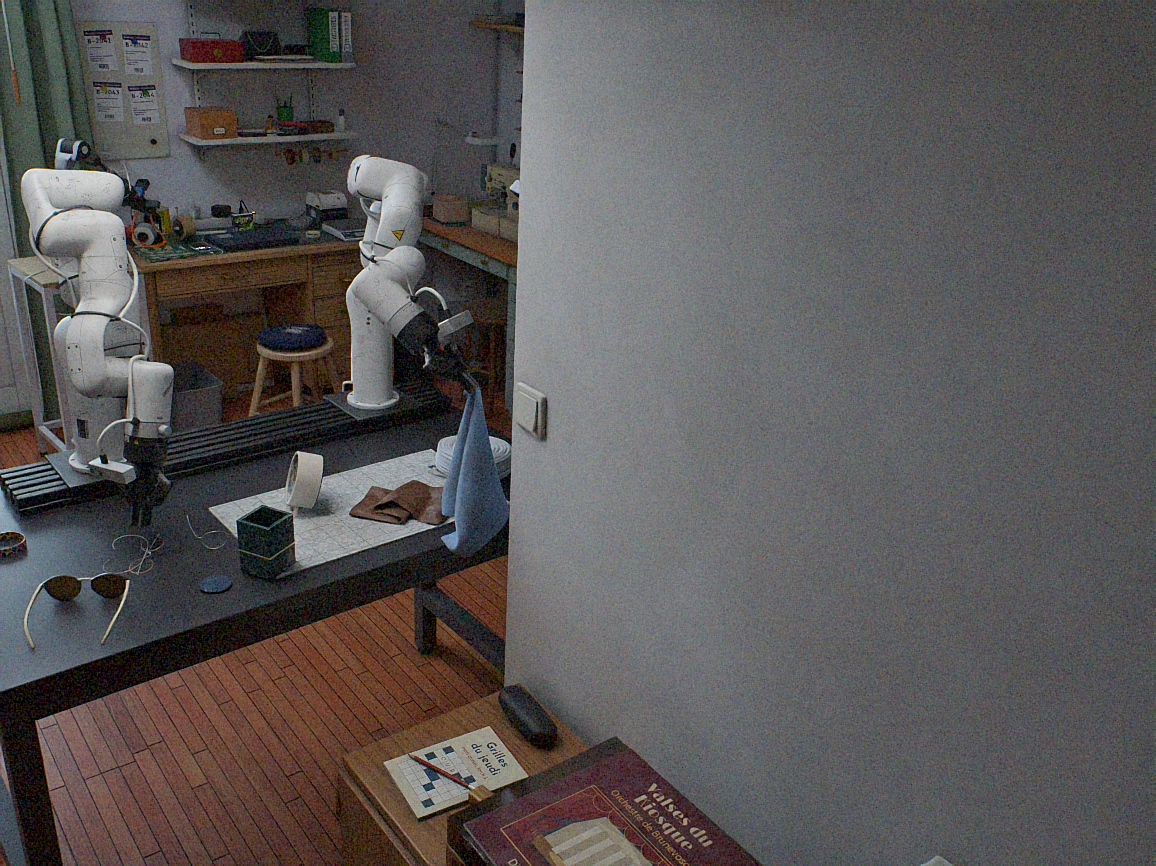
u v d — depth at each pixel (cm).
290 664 297.3
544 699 204.9
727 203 139.0
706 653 162.1
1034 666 116.6
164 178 438.5
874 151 119.3
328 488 223.5
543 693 204.7
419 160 508.0
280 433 239.3
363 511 212.7
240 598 184.4
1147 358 99.9
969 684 124.1
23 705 162.1
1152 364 99.7
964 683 124.6
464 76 506.9
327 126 453.9
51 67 377.1
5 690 158.4
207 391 424.4
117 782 251.7
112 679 170.4
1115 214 99.5
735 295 141.3
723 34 133.5
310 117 466.8
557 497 186.3
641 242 154.3
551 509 188.7
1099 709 111.4
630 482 168.4
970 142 109.7
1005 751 122.0
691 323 149.3
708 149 139.7
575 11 155.3
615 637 180.9
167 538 201.6
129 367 187.7
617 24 148.7
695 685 165.9
